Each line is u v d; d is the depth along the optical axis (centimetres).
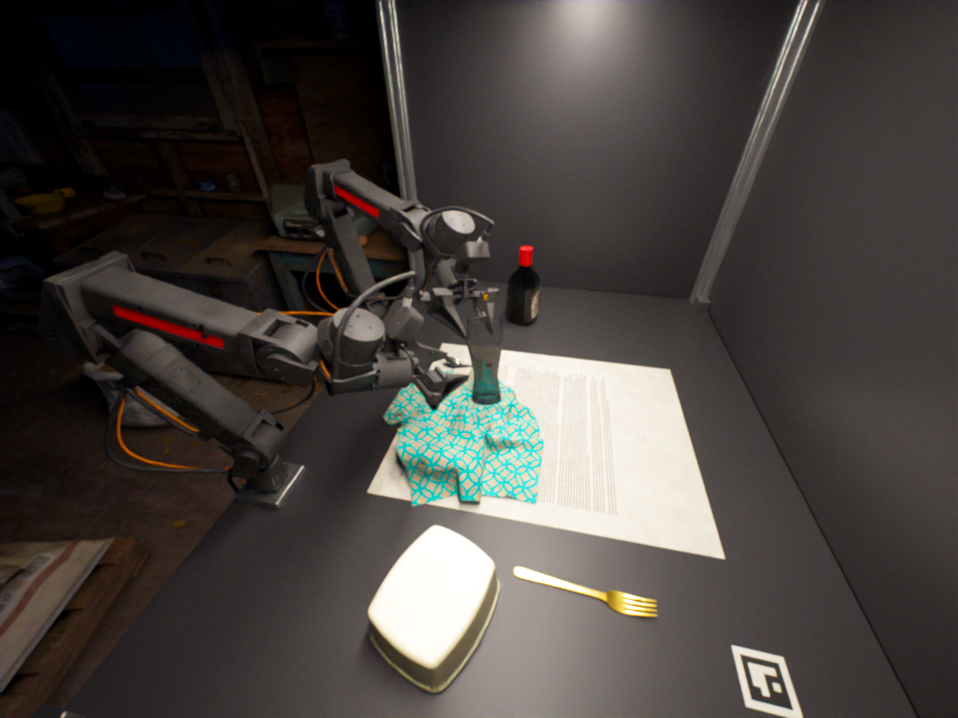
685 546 60.5
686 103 95.5
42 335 45.0
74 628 116.0
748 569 57.7
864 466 55.9
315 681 47.1
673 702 45.6
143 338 50.6
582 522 63.7
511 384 91.5
